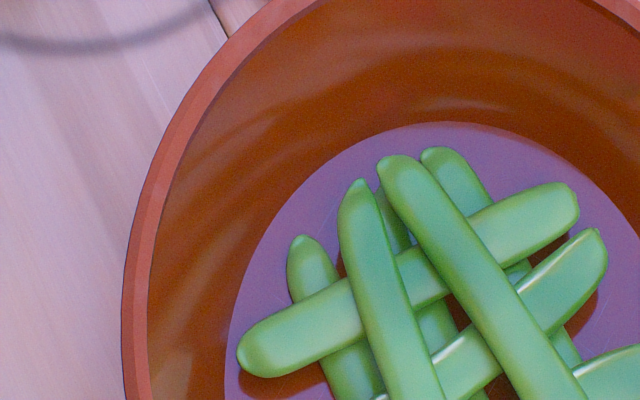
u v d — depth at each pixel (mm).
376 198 500
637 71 486
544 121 505
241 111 483
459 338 478
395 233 495
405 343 471
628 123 492
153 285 460
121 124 518
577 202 493
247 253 494
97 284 502
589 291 482
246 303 491
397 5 492
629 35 483
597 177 503
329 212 501
